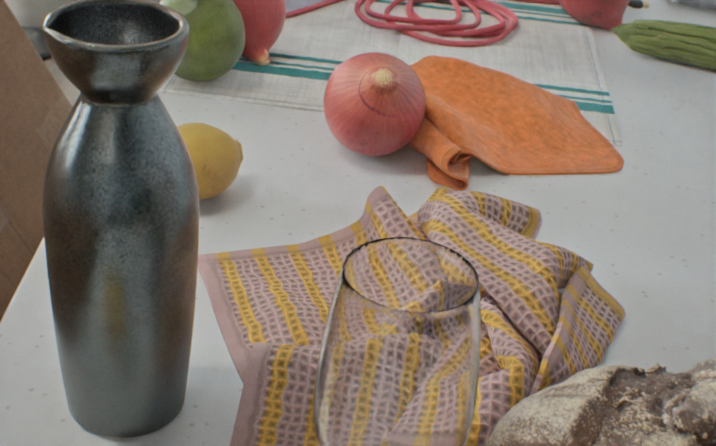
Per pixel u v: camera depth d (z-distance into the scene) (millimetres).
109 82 417
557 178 769
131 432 502
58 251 455
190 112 807
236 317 589
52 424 510
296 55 915
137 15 454
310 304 600
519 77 918
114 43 455
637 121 865
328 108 742
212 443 508
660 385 416
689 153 823
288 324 579
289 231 676
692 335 618
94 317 463
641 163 801
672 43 962
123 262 449
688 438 383
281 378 529
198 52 807
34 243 902
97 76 415
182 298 478
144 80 421
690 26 966
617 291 650
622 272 669
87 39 450
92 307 461
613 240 702
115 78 415
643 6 1092
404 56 935
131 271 452
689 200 758
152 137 441
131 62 412
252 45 877
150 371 485
